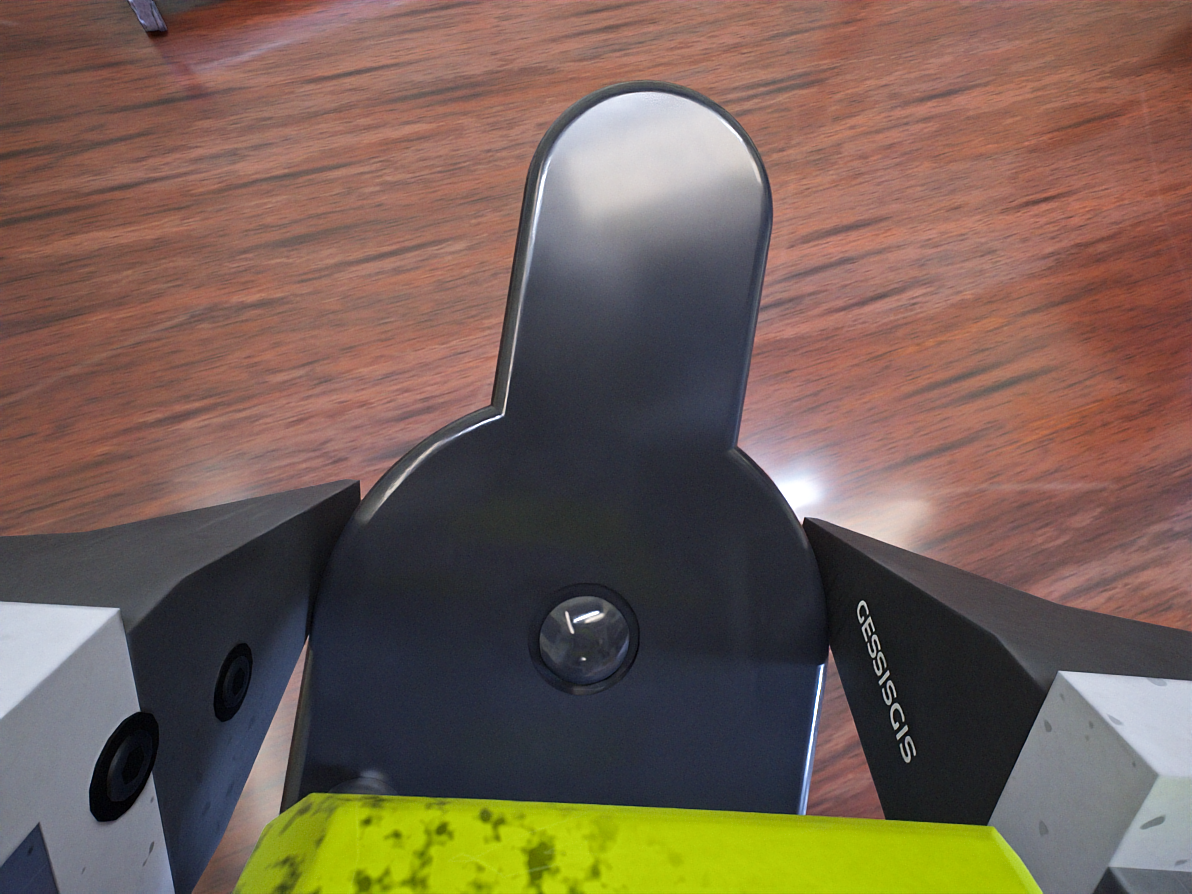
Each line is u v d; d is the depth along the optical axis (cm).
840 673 10.2
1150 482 21.3
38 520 18.1
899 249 23.6
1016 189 25.0
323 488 10.6
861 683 9.5
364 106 23.8
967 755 7.1
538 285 9.7
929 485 20.6
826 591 11.0
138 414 19.3
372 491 9.6
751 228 10.1
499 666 9.8
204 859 7.2
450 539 9.6
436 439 9.6
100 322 20.1
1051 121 26.4
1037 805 6.1
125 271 20.8
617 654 9.8
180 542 7.3
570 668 9.7
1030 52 27.6
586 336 9.8
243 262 21.2
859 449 20.9
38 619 5.2
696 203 9.9
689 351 10.0
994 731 6.7
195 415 19.4
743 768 10.2
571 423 9.8
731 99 25.4
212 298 20.7
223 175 22.3
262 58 24.1
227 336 20.3
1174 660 6.8
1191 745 5.3
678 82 25.4
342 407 19.9
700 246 10.0
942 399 21.7
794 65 26.3
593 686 10.1
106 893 5.6
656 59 25.7
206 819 7.2
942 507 20.4
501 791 9.8
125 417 19.2
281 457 19.2
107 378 19.6
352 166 22.8
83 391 19.4
